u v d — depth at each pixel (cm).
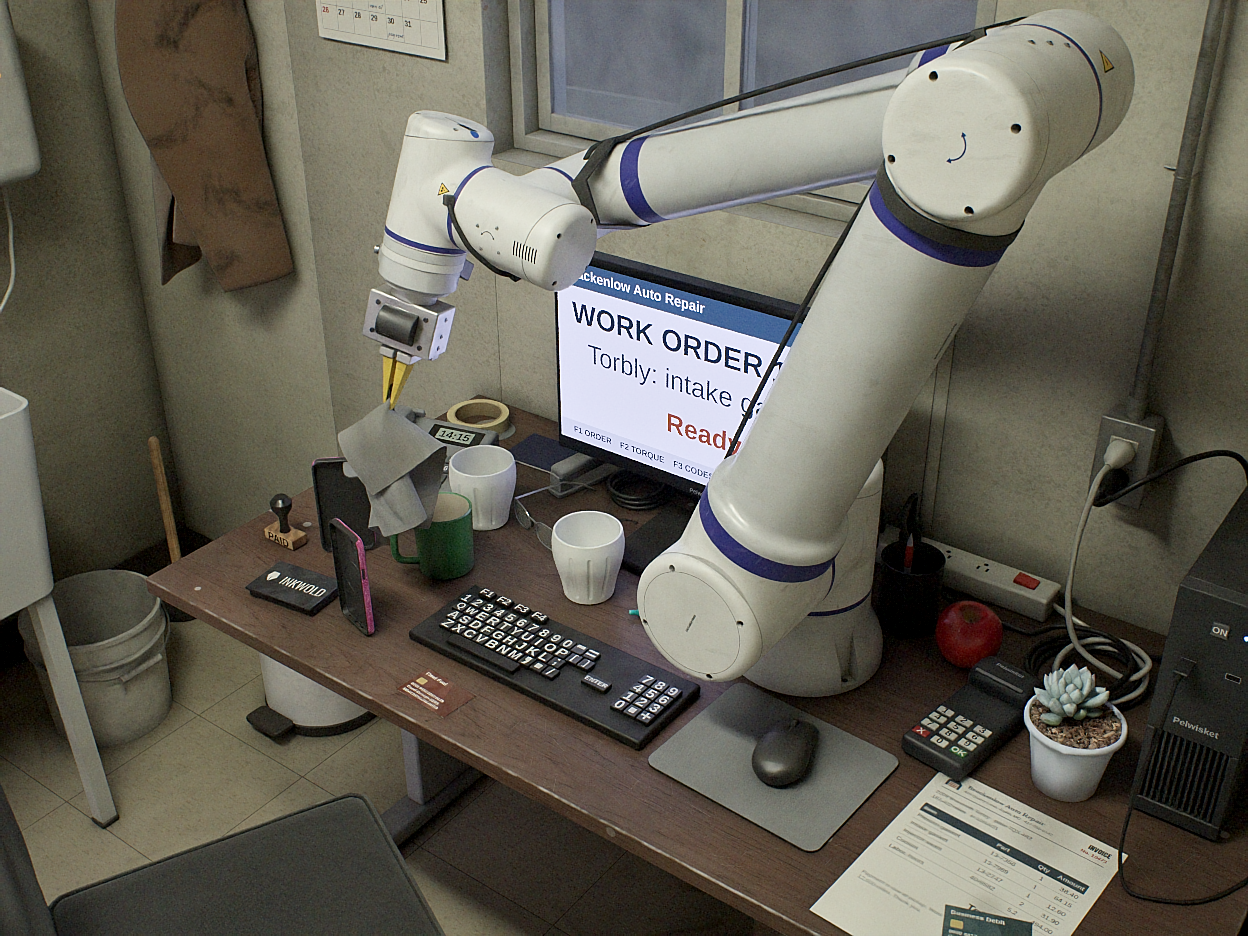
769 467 138.5
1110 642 174.2
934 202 114.3
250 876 179.6
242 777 264.1
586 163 157.1
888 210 119.4
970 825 151.0
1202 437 167.3
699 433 187.0
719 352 179.3
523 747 162.6
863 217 123.1
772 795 154.8
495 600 184.9
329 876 179.9
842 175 140.0
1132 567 180.0
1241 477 166.4
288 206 253.4
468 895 238.3
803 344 131.8
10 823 159.8
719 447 185.9
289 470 287.9
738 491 143.1
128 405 299.6
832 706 168.6
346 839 185.9
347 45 227.6
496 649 175.6
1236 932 138.2
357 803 193.5
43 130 265.0
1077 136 115.2
